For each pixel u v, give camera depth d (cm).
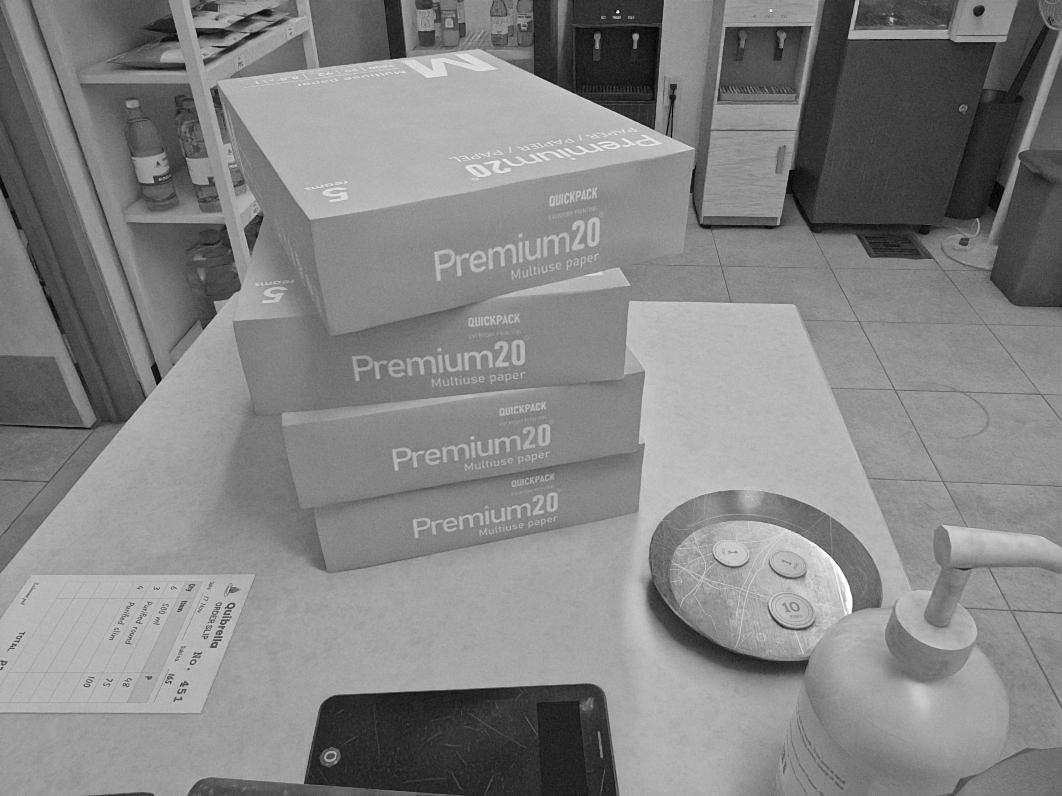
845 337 250.2
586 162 41.1
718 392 65.8
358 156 42.7
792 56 293.2
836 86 284.6
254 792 20.1
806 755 33.1
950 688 29.5
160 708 42.4
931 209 304.4
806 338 72.6
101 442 213.1
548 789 37.4
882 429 210.8
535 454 48.2
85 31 186.1
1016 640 154.7
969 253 293.0
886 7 288.2
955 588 27.8
